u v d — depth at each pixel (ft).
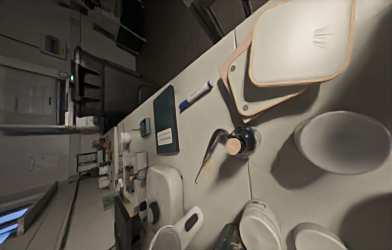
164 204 0.923
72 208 3.347
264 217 0.452
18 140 5.568
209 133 0.801
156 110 1.316
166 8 6.749
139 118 1.876
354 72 0.366
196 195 0.897
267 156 0.543
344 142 0.294
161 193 0.960
